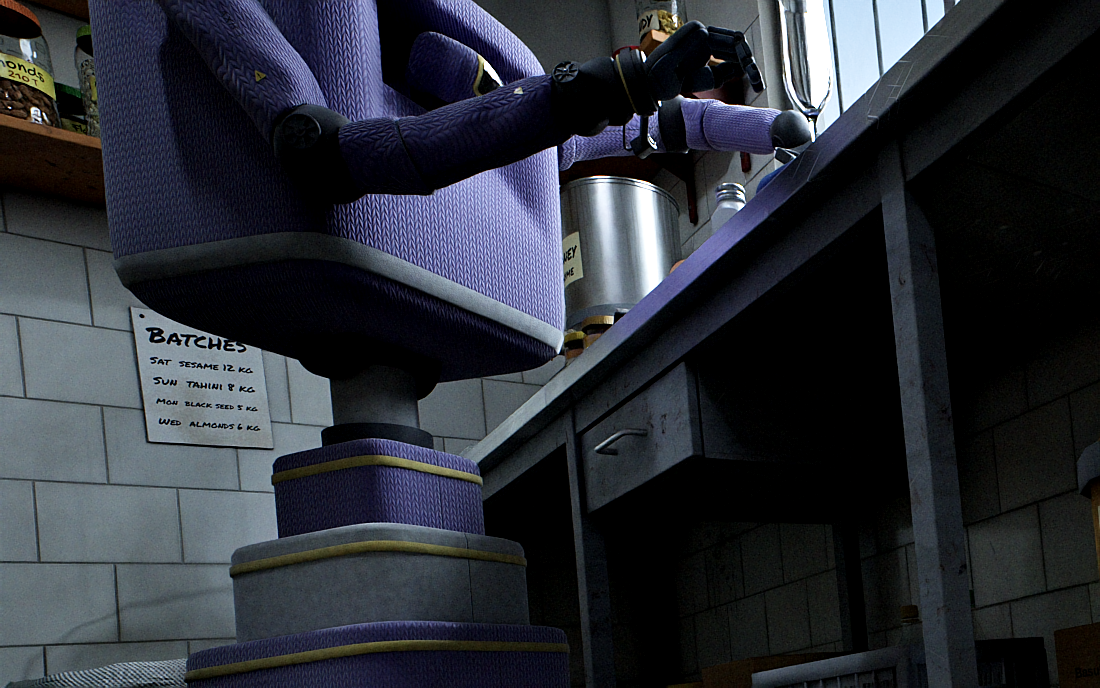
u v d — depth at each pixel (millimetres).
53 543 2284
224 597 2432
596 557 1886
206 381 2458
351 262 1342
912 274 1132
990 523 1972
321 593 1393
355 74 1360
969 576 2024
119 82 1400
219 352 2479
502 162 1311
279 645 1360
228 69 1272
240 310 1411
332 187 1281
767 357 1762
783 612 2563
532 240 1608
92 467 2332
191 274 1378
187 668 1419
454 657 1399
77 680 1967
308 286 1351
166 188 1375
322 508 1448
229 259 1350
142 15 1404
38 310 2319
